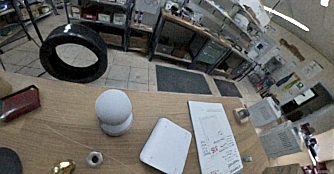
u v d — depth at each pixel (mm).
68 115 171
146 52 1833
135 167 169
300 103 3062
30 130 105
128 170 160
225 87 2216
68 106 183
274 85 2862
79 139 155
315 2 670
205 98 414
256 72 3662
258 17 1657
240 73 2487
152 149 189
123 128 192
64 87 203
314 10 804
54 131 135
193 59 1830
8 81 112
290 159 994
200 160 223
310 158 677
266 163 284
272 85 2936
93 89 243
